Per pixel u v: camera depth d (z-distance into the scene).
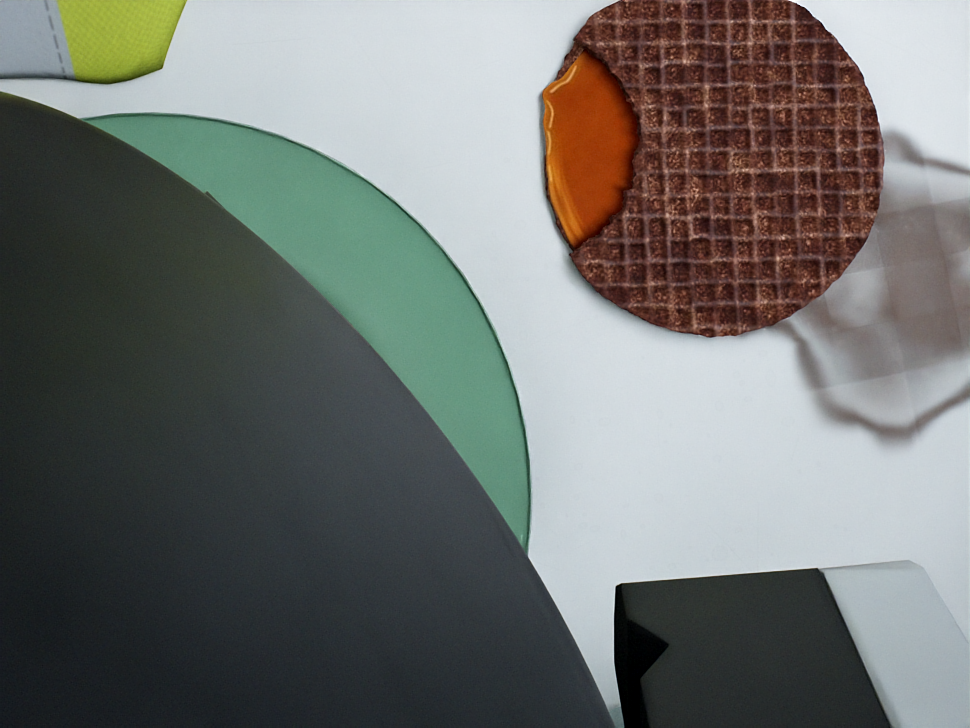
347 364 0.097
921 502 0.419
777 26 0.429
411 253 0.396
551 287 0.416
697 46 0.426
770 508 0.414
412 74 0.421
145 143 0.393
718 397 0.417
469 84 0.422
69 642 0.054
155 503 0.065
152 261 0.083
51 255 0.073
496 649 0.085
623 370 0.415
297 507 0.076
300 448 0.082
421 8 0.424
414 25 0.423
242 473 0.074
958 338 0.426
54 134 0.084
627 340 0.417
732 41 0.426
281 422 0.082
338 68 0.419
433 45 0.422
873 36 0.437
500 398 0.393
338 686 0.067
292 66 0.417
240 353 0.084
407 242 0.397
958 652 0.063
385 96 0.419
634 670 0.067
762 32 0.428
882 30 0.437
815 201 0.423
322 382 0.091
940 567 0.417
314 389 0.089
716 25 0.427
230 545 0.068
